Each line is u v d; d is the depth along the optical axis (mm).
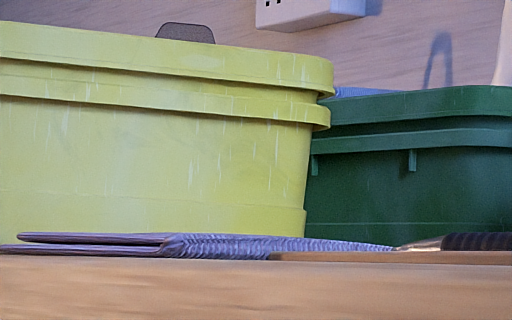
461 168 563
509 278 199
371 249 381
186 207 484
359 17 1517
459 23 1380
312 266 241
